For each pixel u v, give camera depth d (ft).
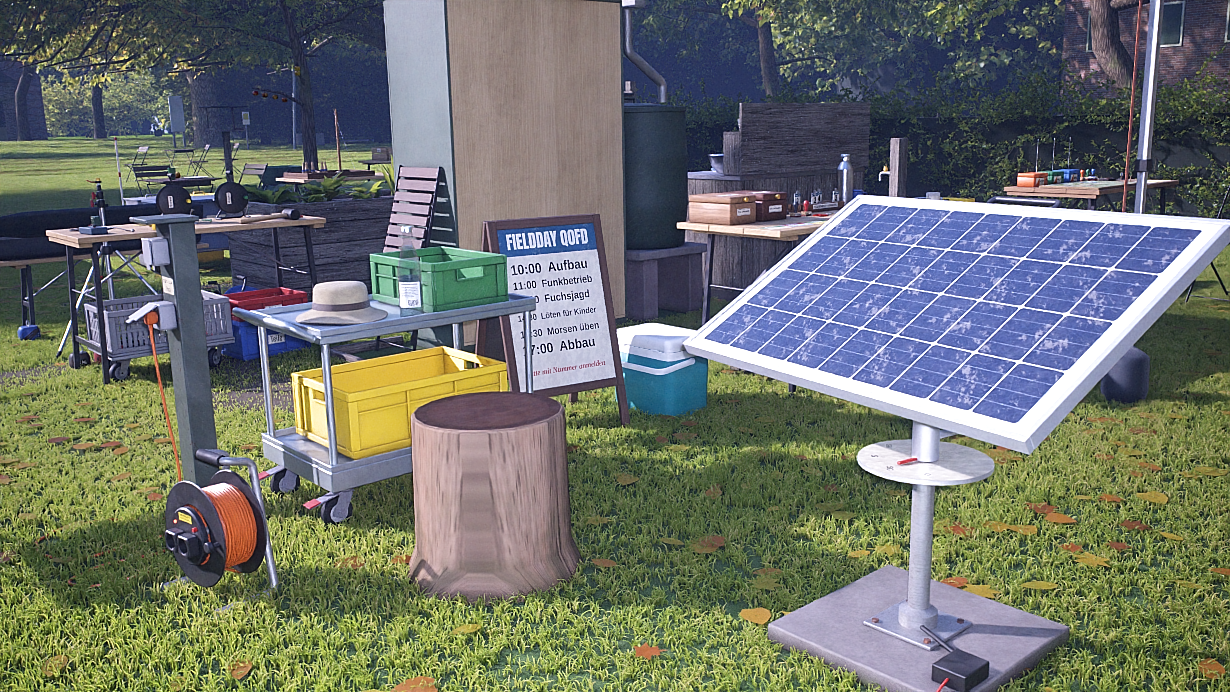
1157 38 13.895
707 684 7.515
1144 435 13.191
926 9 158.469
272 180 53.464
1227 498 11.090
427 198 18.198
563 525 9.469
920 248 8.088
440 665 7.974
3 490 12.093
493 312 11.509
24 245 20.996
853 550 9.868
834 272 8.398
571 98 19.345
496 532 9.004
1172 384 15.481
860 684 7.653
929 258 7.908
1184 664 7.792
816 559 9.641
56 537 10.711
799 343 7.773
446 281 11.282
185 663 8.139
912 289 7.665
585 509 10.983
